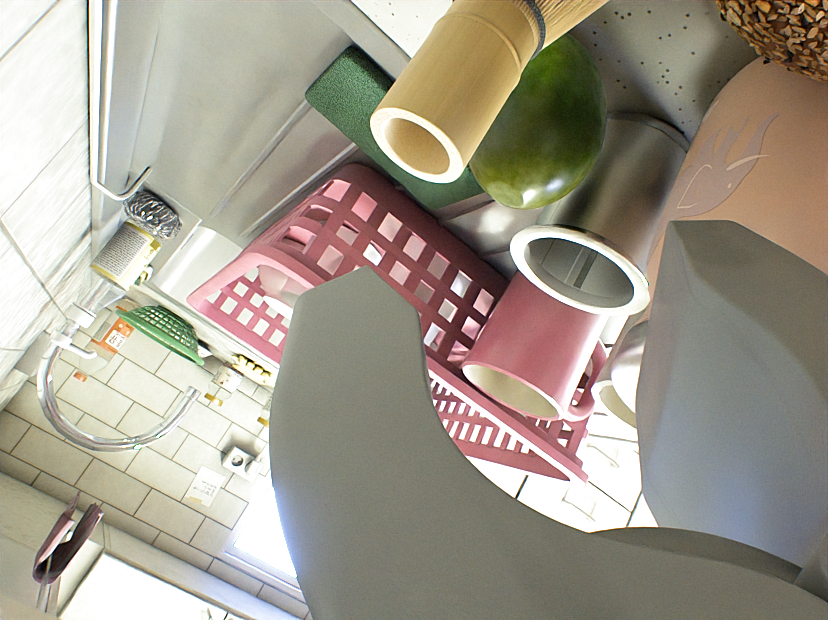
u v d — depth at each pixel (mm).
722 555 79
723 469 115
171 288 1456
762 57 205
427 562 71
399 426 86
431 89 153
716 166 189
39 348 1258
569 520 2071
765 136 181
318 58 354
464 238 453
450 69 155
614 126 265
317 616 69
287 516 78
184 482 2067
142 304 1865
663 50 234
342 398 93
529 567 69
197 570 2036
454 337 437
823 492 80
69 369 1932
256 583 2157
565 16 175
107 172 607
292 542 76
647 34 231
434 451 82
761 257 111
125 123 524
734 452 109
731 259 111
